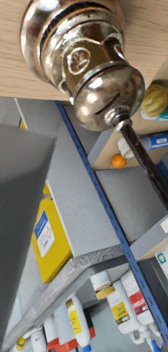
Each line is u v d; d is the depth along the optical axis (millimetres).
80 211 1088
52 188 1103
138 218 1179
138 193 1268
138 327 1382
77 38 244
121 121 232
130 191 1256
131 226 1139
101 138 1059
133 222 1156
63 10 249
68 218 1049
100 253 1011
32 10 254
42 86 331
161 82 882
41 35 260
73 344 1691
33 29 261
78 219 1063
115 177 1274
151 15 313
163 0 305
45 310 1390
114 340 1903
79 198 1124
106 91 226
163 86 901
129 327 1403
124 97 233
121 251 1049
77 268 950
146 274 1258
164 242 886
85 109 236
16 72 304
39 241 1356
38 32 261
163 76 863
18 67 300
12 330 1692
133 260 965
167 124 1099
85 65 237
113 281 1488
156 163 1358
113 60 237
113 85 225
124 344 1810
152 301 907
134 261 961
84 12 244
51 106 1402
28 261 1782
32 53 278
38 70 295
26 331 1715
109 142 1045
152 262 1125
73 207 1087
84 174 1212
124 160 1121
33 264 1782
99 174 1247
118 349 1873
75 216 1066
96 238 1043
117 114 236
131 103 242
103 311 1985
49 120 1335
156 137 1089
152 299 906
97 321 2070
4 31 266
